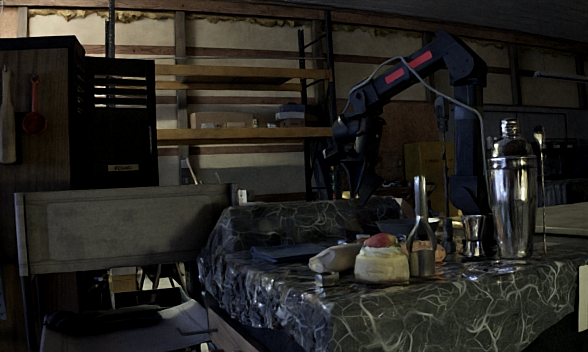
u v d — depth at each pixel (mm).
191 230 1285
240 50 8597
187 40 8249
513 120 840
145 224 1232
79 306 1713
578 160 11687
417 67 1082
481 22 10357
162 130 6648
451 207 9421
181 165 8021
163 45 8093
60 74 1708
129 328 1560
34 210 1139
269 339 831
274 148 8792
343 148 1190
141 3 7785
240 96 8578
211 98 8381
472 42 10620
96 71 2006
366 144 1147
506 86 10977
